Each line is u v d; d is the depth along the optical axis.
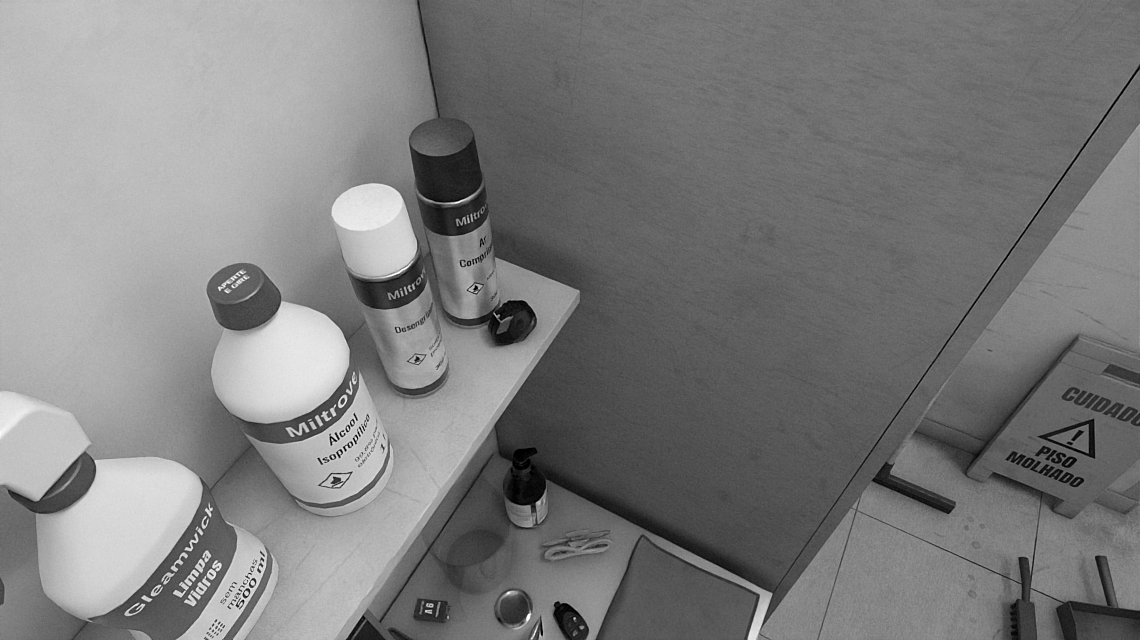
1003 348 1.763
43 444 0.319
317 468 0.492
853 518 1.954
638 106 0.539
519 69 0.571
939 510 1.964
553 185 0.649
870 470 0.718
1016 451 1.887
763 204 0.546
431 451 0.591
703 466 0.879
